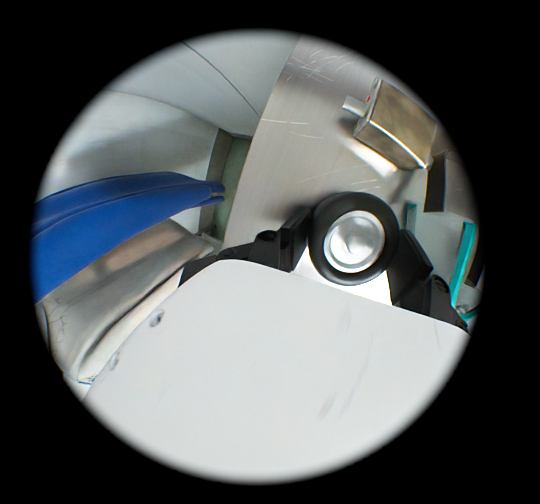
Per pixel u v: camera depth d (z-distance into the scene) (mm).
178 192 239
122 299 253
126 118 183
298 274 132
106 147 195
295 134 72
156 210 206
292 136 73
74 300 148
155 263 425
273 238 62
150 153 407
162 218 232
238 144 900
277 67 94
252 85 176
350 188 78
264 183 101
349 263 72
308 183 89
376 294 107
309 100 52
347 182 77
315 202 94
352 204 50
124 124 196
